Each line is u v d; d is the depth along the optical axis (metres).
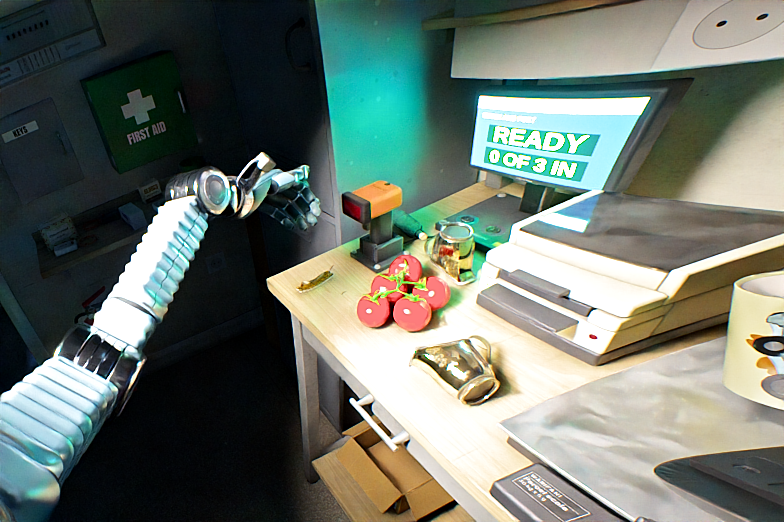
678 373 0.452
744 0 0.431
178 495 1.527
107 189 1.604
